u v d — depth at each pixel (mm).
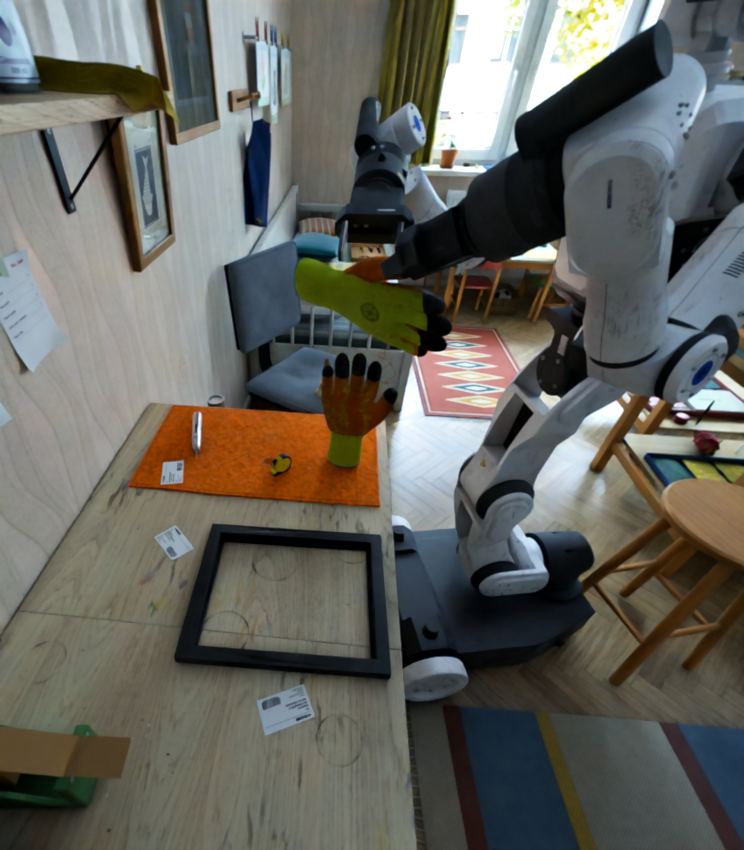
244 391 2343
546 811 1127
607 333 460
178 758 551
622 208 342
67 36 729
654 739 1255
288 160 3271
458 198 3404
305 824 506
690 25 580
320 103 3183
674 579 1661
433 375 2747
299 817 511
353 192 703
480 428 2351
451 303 3644
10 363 648
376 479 933
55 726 576
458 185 3429
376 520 853
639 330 446
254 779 537
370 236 714
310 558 783
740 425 2066
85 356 838
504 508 1039
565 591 1394
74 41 747
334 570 765
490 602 1382
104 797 522
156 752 556
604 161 324
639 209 337
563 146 372
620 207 342
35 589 726
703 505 1122
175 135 1135
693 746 1246
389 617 700
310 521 848
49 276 719
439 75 2977
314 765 548
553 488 2016
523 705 1316
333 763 550
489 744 1232
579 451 2220
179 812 512
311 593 730
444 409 2468
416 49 2841
